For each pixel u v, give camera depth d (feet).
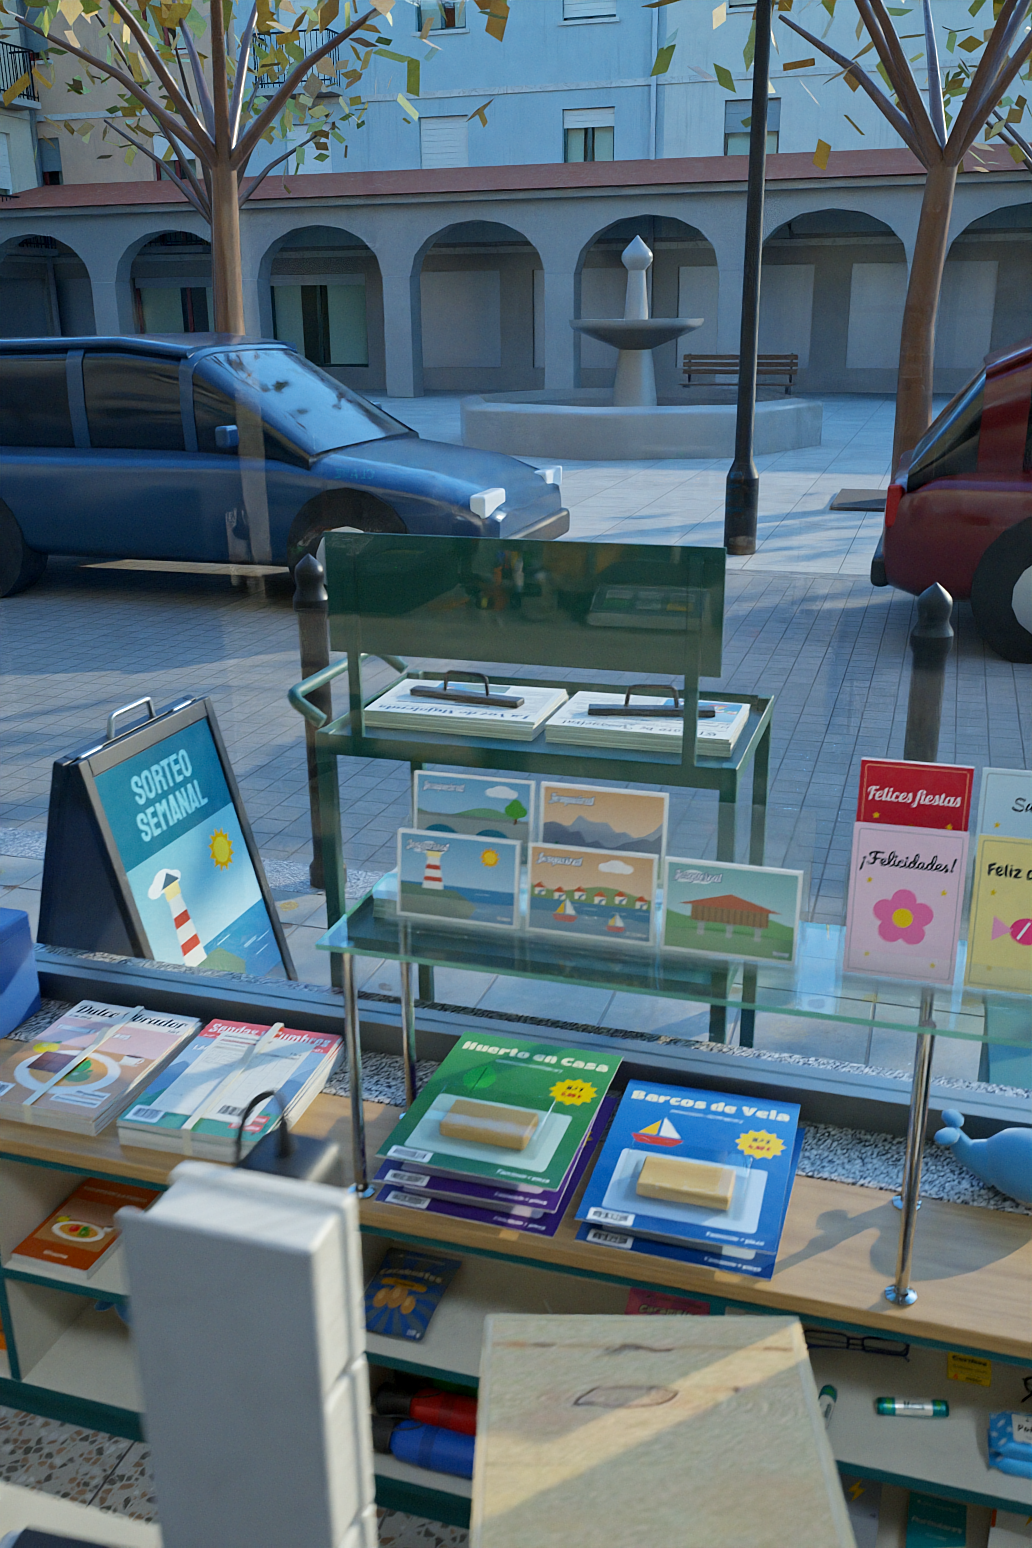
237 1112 5.789
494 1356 3.530
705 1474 3.165
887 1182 5.486
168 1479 1.928
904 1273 4.789
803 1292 4.878
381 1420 5.934
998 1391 5.390
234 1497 1.898
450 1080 5.831
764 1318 3.654
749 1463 3.194
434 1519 5.972
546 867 5.013
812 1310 4.859
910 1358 5.564
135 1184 5.724
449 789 5.232
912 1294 4.840
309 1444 1.816
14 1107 5.948
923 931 4.628
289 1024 6.598
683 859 4.844
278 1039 6.368
